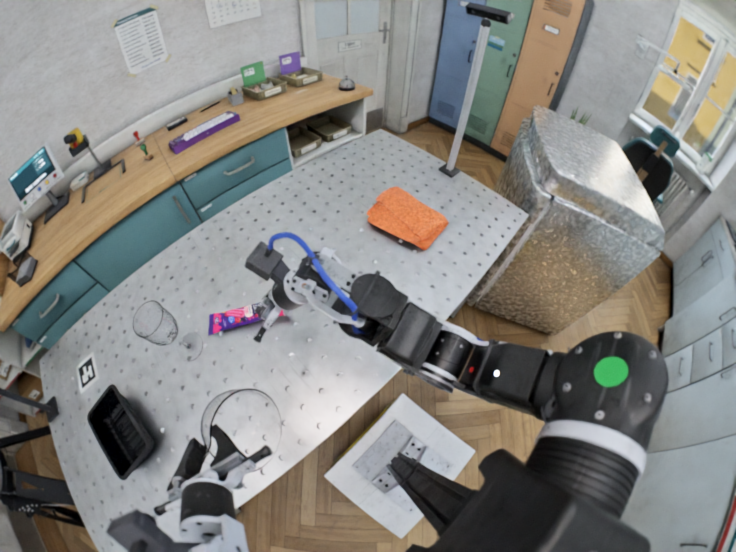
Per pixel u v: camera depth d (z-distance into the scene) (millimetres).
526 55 1536
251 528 807
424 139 2551
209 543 112
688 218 1356
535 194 801
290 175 878
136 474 345
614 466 96
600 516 68
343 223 749
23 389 725
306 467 1011
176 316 572
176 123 993
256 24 1037
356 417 1158
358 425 1136
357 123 1375
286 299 382
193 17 793
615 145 933
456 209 794
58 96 544
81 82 601
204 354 525
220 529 142
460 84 2170
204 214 992
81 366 460
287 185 845
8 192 525
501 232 746
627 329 1366
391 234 729
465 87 2154
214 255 680
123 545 68
